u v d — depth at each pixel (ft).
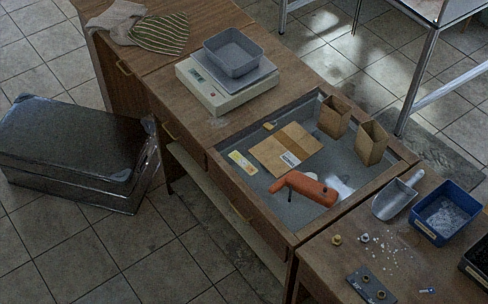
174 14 8.166
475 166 10.227
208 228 9.086
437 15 8.610
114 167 8.934
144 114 11.072
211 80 7.180
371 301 5.493
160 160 10.433
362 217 6.149
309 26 12.847
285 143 6.823
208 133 6.944
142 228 9.511
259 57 7.041
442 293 5.579
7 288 8.846
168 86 7.475
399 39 12.522
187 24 8.208
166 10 8.512
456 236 5.985
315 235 6.235
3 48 12.490
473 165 10.241
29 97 9.935
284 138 6.873
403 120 10.273
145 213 9.700
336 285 5.646
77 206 9.810
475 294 5.568
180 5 8.587
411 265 5.776
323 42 12.489
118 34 8.049
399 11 13.155
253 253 8.790
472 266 5.486
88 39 9.272
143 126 9.478
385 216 6.134
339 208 6.226
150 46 7.953
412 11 8.743
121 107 10.523
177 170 9.528
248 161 6.667
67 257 9.180
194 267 9.039
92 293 8.776
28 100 9.899
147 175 9.840
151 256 9.173
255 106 7.225
